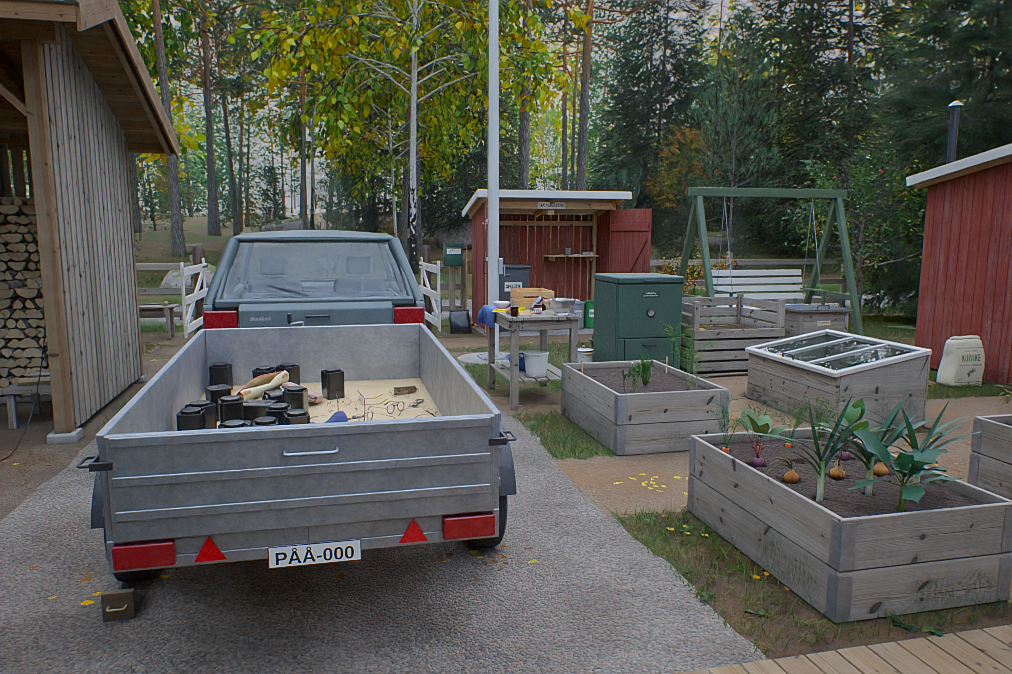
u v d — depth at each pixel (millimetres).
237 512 2378
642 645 2697
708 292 9556
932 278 7984
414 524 2539
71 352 5328
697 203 9762
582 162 26819
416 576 3229
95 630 2787
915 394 5690
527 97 19068
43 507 4015
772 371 6313
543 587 3133
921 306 8143
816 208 11359
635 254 10464
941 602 2950
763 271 10443
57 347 5173
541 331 7100
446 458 2501
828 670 2547
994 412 6189
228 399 3374
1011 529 2977
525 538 3630
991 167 7237
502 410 6207
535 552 3473
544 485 4385
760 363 6484
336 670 2538
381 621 2857
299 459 2395
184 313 9097
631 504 4085
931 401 6583
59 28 4983
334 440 2411
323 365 4395
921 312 8146
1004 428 4161
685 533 3695
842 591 2827
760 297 10405
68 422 5258
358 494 2453
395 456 2467
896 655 2639
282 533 2451
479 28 17973
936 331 7954
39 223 5037
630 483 4424
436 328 11342
